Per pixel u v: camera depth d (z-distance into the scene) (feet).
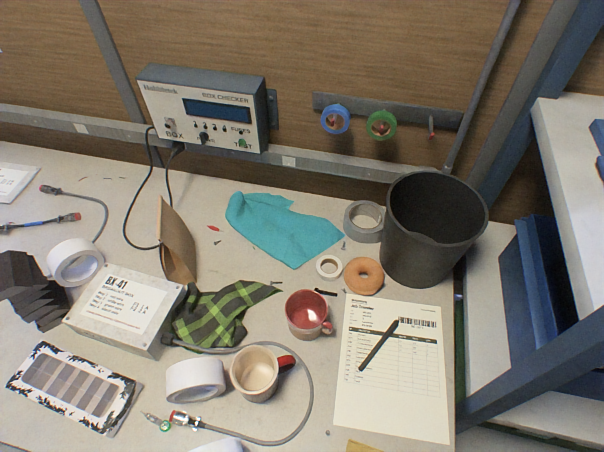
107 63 2.846
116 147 3.659
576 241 1.512
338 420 2.283
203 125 2.847
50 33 2.783
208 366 2.182
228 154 3.154
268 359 2.331
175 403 2.263
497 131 2.527
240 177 3.578
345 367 2.480
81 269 2.898
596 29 1.807
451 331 2.631
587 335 1.325
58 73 3.078
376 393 2.378
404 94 2.509
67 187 3.516
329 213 3.304
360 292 2.753
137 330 2.401
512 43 2.104
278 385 2.380
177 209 3.341
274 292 2.822
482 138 2.630
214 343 2.528
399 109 2.574
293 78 2.611
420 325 2.658
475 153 2.742
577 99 2.125
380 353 2.537
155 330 2.402
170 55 2.695
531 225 2.460
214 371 2.191
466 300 2.732
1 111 3.406
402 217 3.008
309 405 2.315
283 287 2.853
